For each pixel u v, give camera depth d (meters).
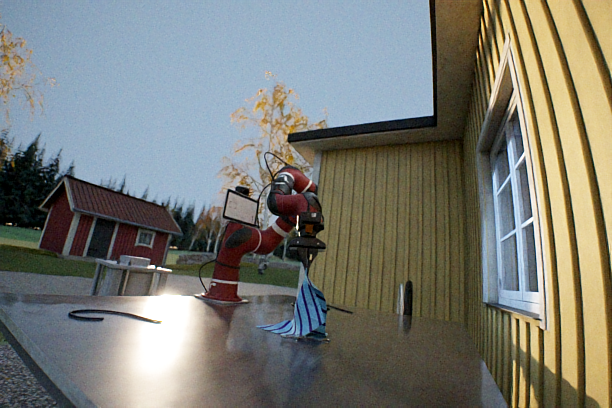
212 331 0.712
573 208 0.687
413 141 3.504
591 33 0.533
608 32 0.474
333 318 1.199
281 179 1.193
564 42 0.671
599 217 0.553
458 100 2.589
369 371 0.548
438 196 3.194
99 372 0.365
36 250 9.786
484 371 0.595
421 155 3.421
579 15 0.556
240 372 0.464
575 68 0.631
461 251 2.893
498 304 1.626
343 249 3.524
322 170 4.019
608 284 0.510
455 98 2.568
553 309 0.762
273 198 1.040
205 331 0.701
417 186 3.343
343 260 3.478
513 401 1.053
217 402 0.347
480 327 2.014
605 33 0.484
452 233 3.003
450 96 2.552
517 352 1.094
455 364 0.643
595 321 0.555
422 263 3.051
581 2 0.555
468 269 2.822
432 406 0.400
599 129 0.549
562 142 0.742
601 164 0.549
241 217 1.428
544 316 0.815
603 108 0.506
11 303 0.593
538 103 0.908
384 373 0.543
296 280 16.098
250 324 0.866
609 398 0.450
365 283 3.255
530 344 0.969
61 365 0.358
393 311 3.031
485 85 1.800
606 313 0.497
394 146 3.642
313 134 3.863
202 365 0.468
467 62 2.111
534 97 0.942
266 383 0.432
